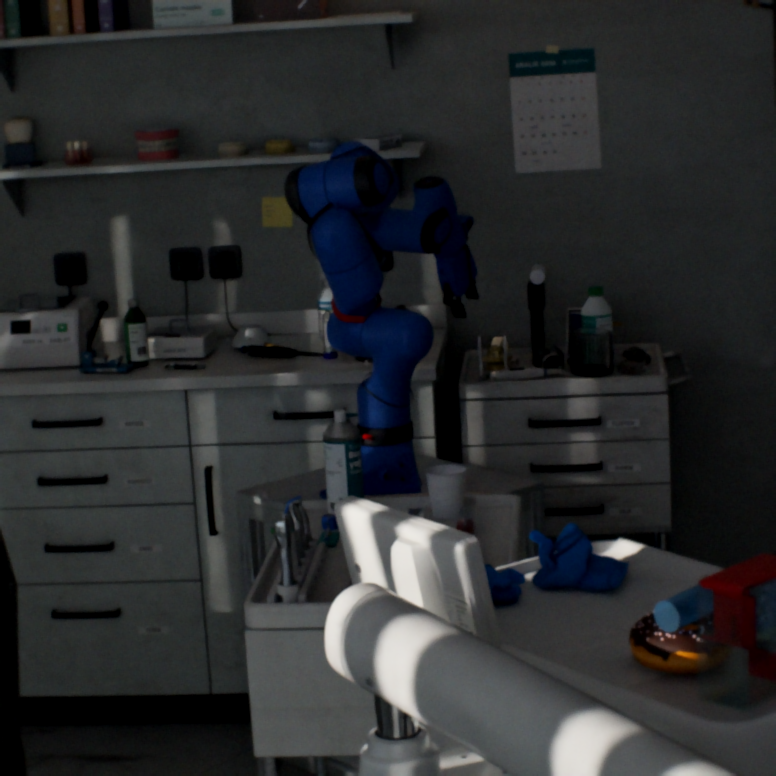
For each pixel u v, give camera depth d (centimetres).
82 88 488.3
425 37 478.6
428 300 492.9
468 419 452.8
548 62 477.2
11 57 487.6
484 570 193.0
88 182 493.5
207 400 453.4
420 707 176.4
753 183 479.7
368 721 291.3
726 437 494.2
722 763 173.3
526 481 415.2
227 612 464.5
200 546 461.4
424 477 423.2
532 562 225.4
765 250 483.0
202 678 468.7
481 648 174.2
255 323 495.9
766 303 485.9
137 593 465.3
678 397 493.0
